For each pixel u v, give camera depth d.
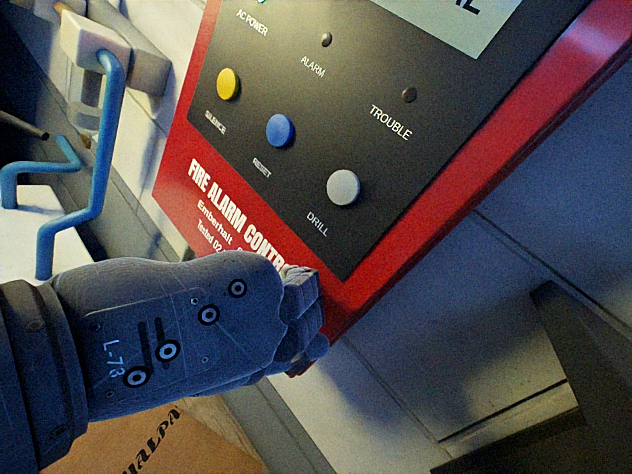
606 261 0.188
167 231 0.494
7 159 1.041
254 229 0.250
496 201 0.217
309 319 0.148
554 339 0.147
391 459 0.309
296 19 0.192
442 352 0.259
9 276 0.449
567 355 0.130
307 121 0.200
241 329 0.112
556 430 0.216
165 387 0.099
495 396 0.239
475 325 0.239
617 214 0.181
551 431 0.218
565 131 0.189
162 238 0.505
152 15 0.418
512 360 0.228
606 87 0.175
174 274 0.105
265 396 0.413
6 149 1.025
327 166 0.197
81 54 0.340
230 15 0.224
